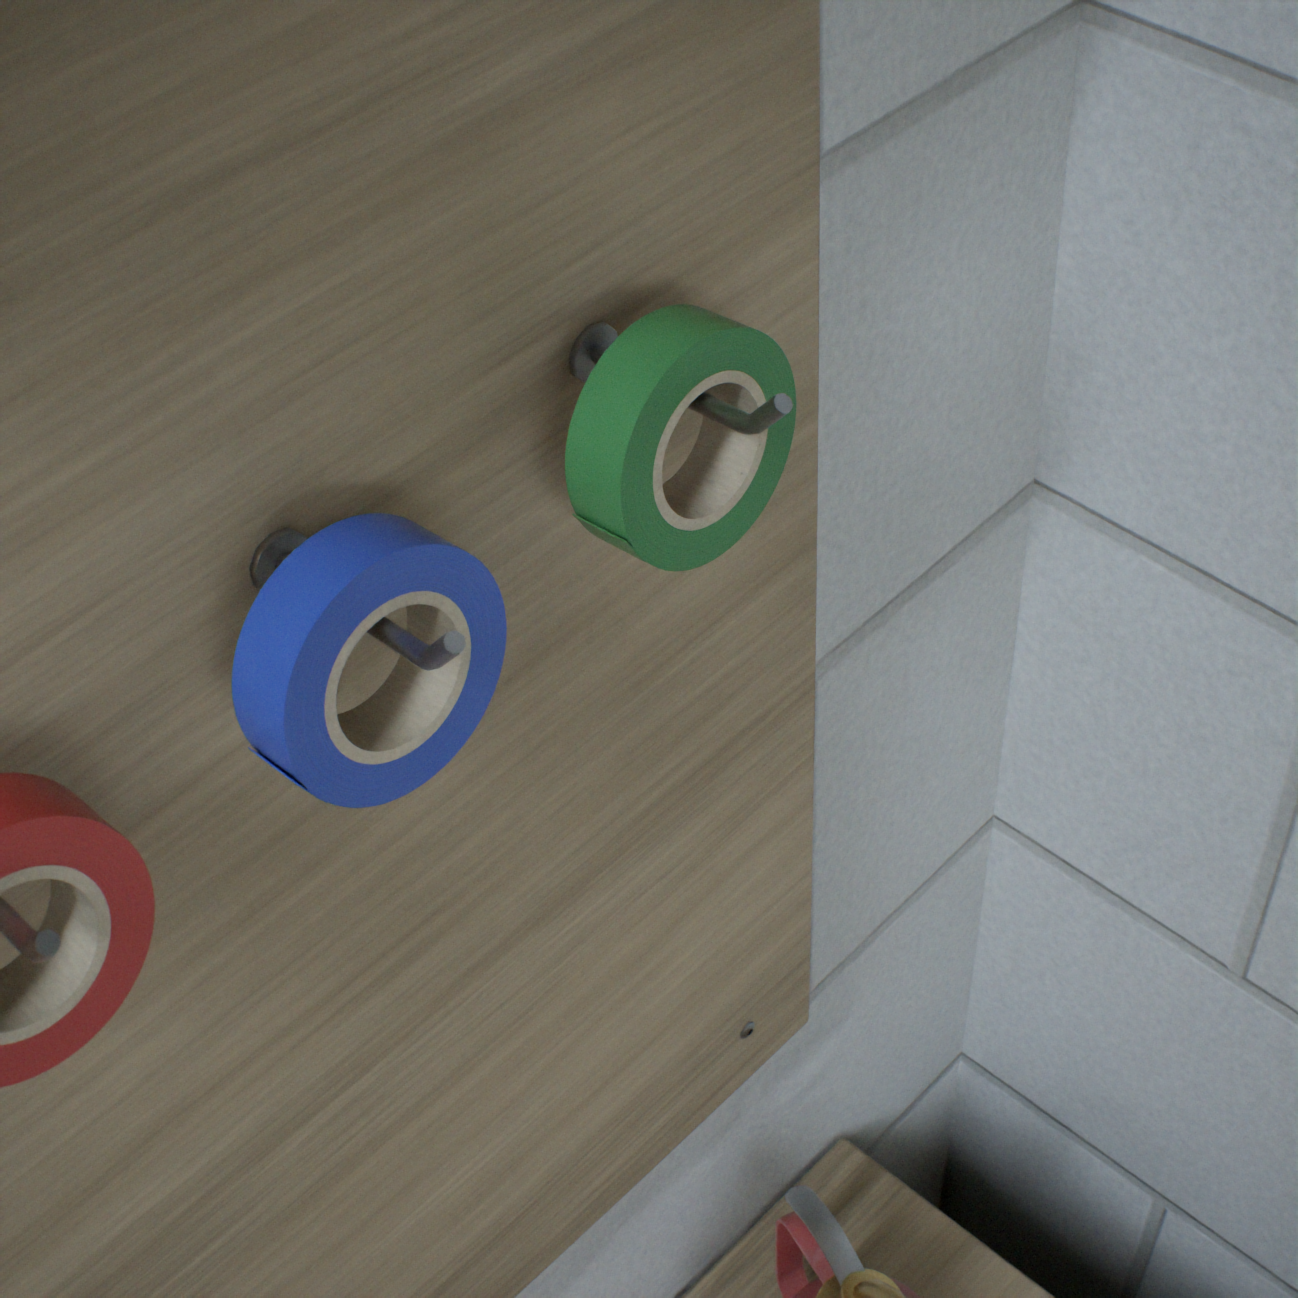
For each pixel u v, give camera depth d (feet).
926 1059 3.323
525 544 1.605
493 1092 2.039
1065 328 2.274
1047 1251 3.655
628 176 1.470
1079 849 2.847
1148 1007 2.942
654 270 1.552
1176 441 2.243
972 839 2.945
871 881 2.720
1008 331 2.215
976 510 2.383
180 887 1.488
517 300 1.446
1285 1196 2.947
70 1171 1.556
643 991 2.188
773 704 2.078
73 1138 1.538
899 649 2.411
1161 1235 3.300
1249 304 2.044
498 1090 2.045
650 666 1.850
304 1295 1.954
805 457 1.874
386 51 1.226
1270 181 1.930
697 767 2.020
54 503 1.208
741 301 1.664
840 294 1.907
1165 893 2.750
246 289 1.241
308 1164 1.831
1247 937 2.663
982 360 2.201
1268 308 2.028
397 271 1.336
